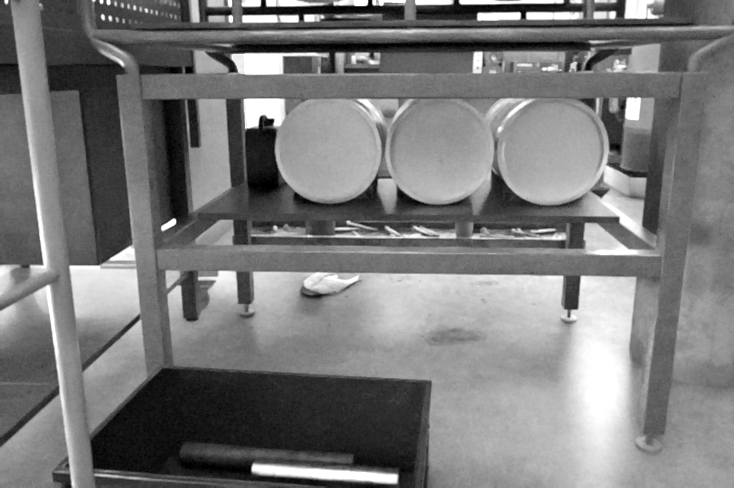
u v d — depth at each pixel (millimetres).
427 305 2434
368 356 2002
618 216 1651
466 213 1691
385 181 2185
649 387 1452
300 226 2566
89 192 1607
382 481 1305
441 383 1827
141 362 1969
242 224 2247
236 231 2255
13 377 1455
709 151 1667
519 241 2268
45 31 1267
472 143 1757
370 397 1382
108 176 1702
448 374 1881
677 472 1419
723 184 1667
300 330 2206
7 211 1632
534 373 1885
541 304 2438
